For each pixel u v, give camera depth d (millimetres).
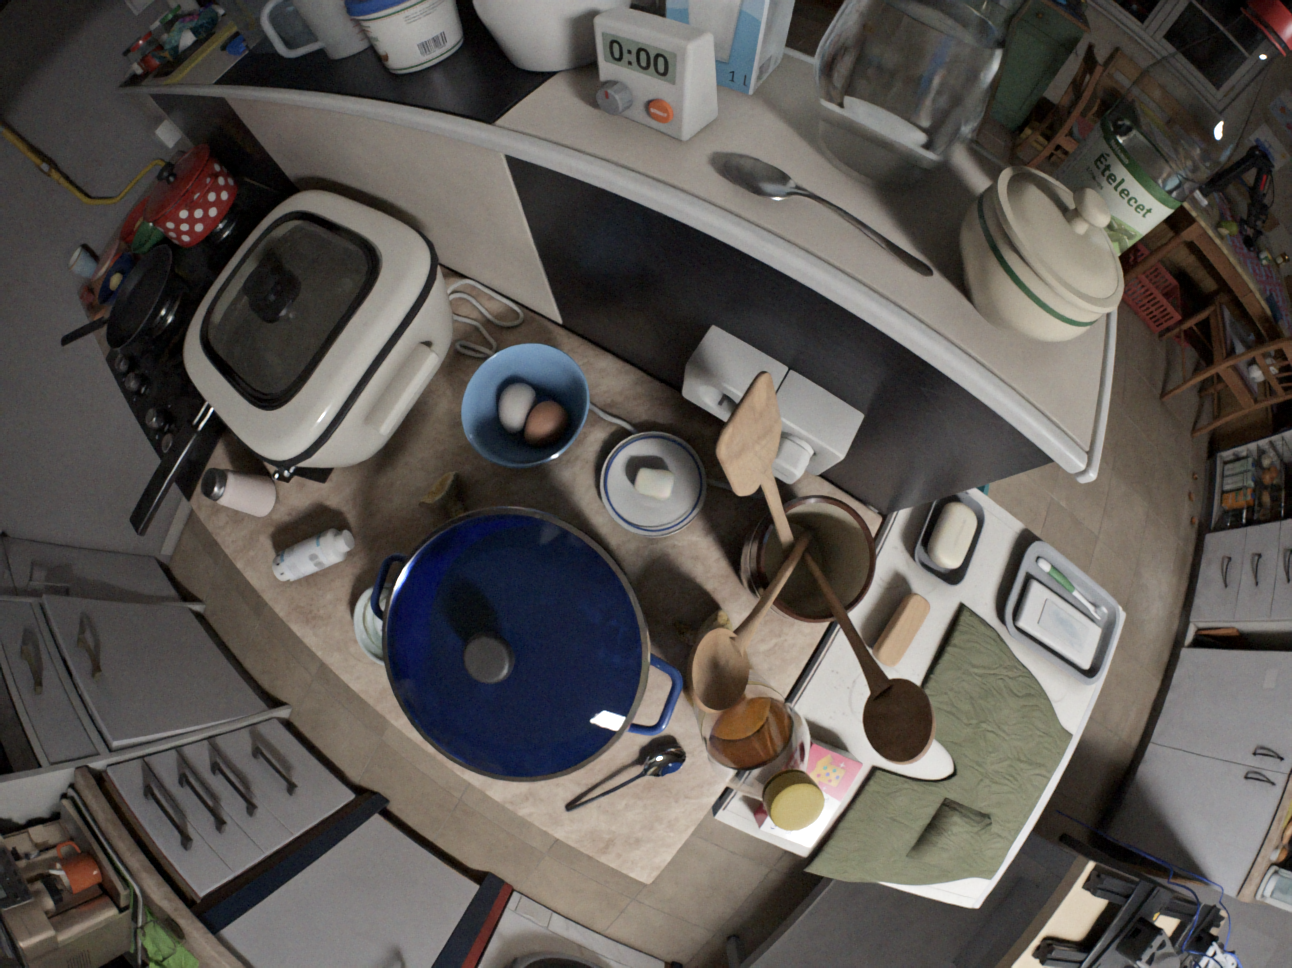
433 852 1205
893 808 488
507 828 1244
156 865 430
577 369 490
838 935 959
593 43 250
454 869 1184
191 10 440
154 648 929
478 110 264
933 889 463
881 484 454
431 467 531
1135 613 1360
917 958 917
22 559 599
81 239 569
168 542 1352
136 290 546
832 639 542
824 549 494
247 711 1095
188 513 1422
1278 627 757
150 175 683
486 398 513
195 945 341
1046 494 1461
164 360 562
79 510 878
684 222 255
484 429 507
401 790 1258
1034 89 1536
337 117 324
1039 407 223
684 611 501
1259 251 949
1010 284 183
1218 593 1125
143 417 542
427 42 256
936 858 452
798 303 289
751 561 404
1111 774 1220
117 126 487
